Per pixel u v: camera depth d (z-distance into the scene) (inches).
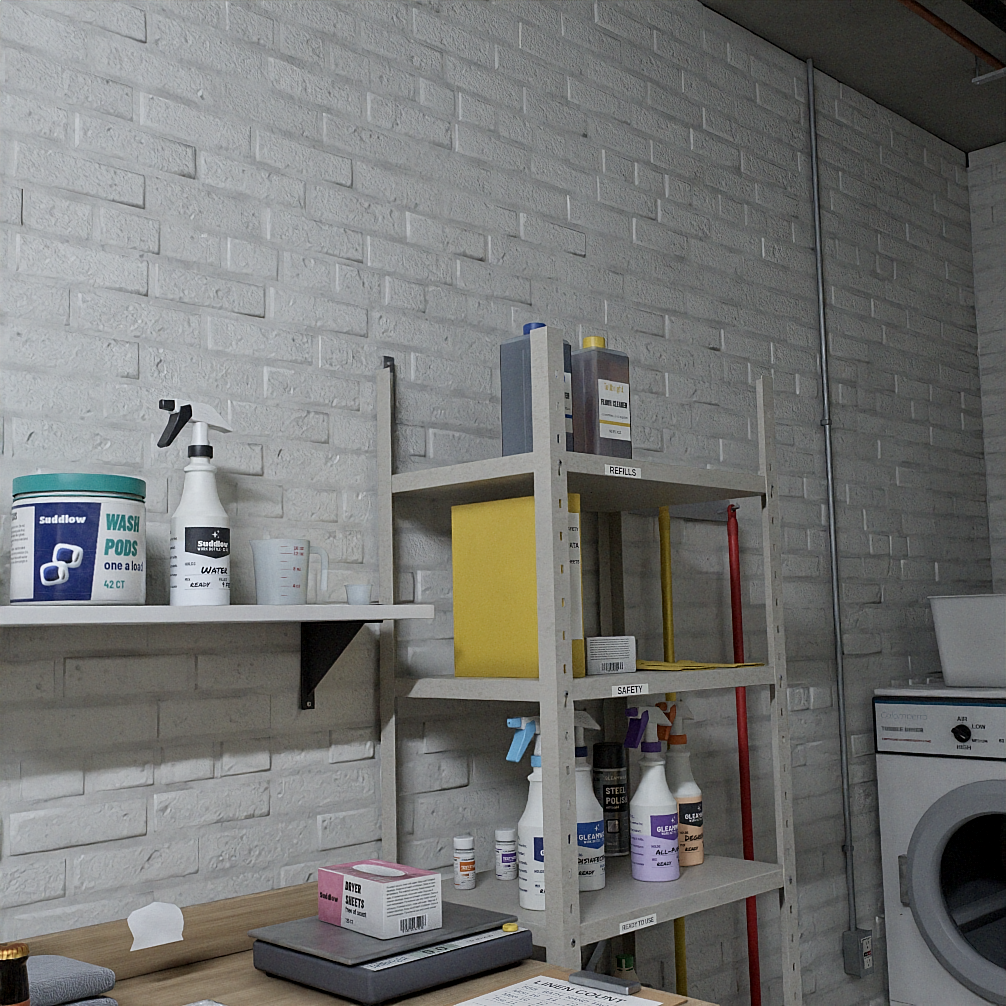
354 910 68.15
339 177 85.92
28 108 70.38
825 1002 119.58
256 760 77.05
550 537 73.22
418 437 89.00
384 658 83.59
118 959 68.39
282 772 78.61
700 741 109.35
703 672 82.53
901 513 139.44
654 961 102.56
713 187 118.64
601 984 63.72
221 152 79.46
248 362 79.48
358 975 62.12
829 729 124.79
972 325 156.72
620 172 108.27
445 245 92.47
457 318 92.94
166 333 75.30
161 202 75.98
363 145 87.72
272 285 81.35
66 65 72.43
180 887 72.88
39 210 70.35
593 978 64.33
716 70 120.53
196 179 77.97
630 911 75.25
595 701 100.22
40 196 70.50
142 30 75.92
